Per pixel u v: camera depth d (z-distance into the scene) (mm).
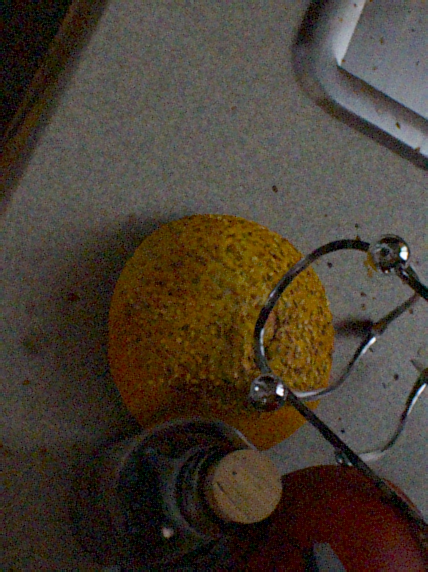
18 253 309
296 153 353
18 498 295
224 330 292
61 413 304
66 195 318
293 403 281
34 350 305
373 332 334
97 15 336
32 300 308
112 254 320
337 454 274
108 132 327
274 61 357
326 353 312
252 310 295
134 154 330
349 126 364
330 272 349
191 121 340
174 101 339
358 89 363
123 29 336
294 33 362
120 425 311
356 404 343
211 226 306
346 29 367
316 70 358
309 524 258
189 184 335
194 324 290
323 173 356
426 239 367
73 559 298
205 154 339
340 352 345
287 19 362
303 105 358
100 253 319
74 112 324
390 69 372
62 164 319
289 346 298
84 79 328
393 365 352
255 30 356
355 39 369
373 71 369
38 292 309
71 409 306
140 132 332
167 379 291
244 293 295
